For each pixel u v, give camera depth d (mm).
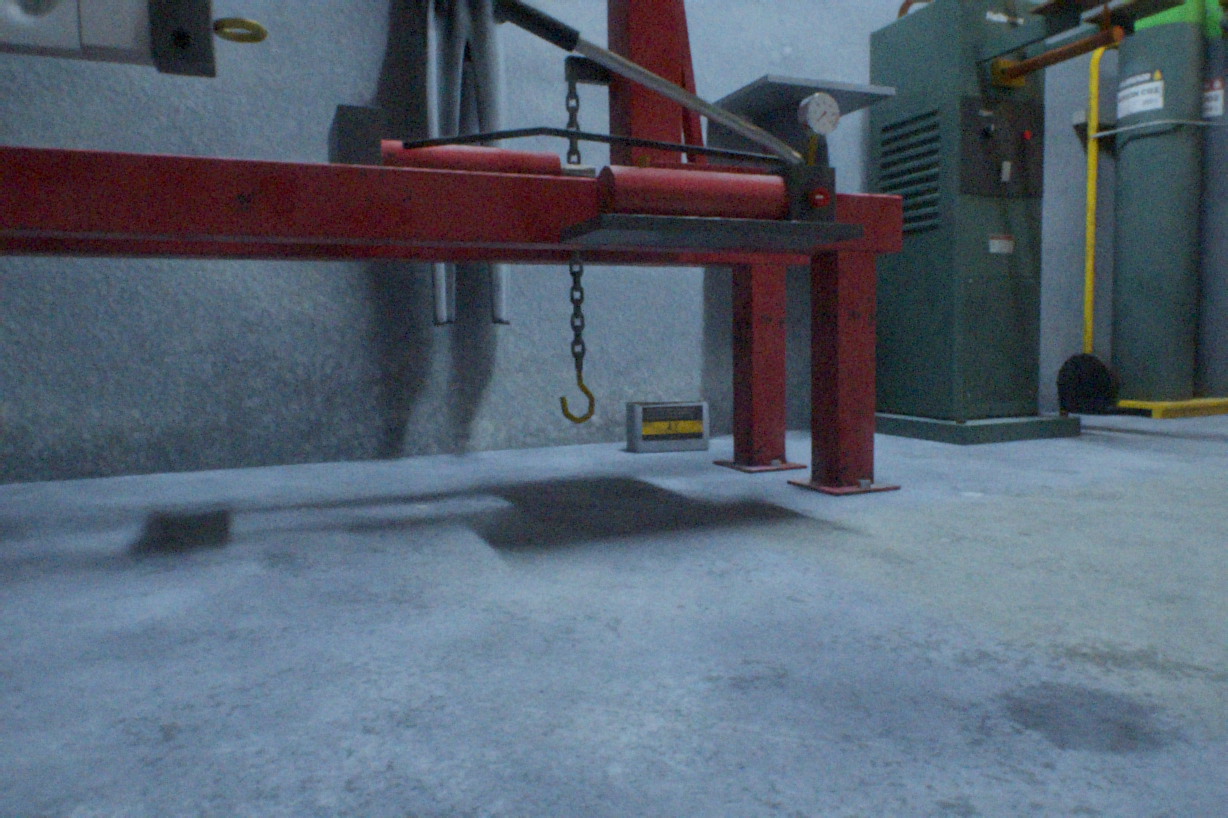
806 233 1236
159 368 1854
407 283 2043
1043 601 881
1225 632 782
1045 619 826
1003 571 993
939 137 2173
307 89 1933
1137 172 2682
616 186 1169
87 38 1162
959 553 1077
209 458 1902
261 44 1891
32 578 1040
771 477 1674
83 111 1772
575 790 530
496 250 1532
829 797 516
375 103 1990
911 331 2297
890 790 523
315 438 1985
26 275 1751
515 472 1796
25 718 647
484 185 1235
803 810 503
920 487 1538
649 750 579
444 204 1215
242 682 708
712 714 632
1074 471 1680
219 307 1891
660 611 871
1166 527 1196
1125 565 1009
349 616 873
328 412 1992
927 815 495
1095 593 904
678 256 1670
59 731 624
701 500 1454
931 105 2193
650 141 1359
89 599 949
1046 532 1180
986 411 2210
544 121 2147
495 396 2142
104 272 1804
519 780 543
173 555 1141
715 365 2376
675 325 2321
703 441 2077
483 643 789
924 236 2237
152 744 601
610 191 1186
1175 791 516
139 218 1072
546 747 586
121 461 1837
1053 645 758
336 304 1985
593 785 535
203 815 509
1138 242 2691
